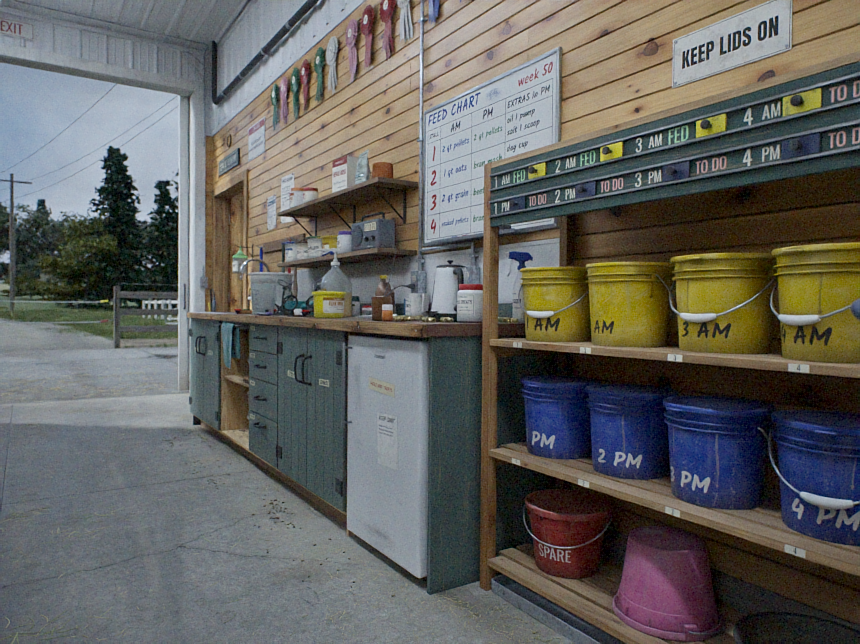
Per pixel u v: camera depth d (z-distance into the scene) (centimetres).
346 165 358.4
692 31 189.6
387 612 195.5
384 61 351.5
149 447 418.9
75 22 599.0
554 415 196.4
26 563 229.9
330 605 199.8
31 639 177.9
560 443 196.6
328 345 271.2
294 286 452.0
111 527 267.9
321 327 271.6
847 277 124.5
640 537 173.2
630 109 209.0
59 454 397.1
